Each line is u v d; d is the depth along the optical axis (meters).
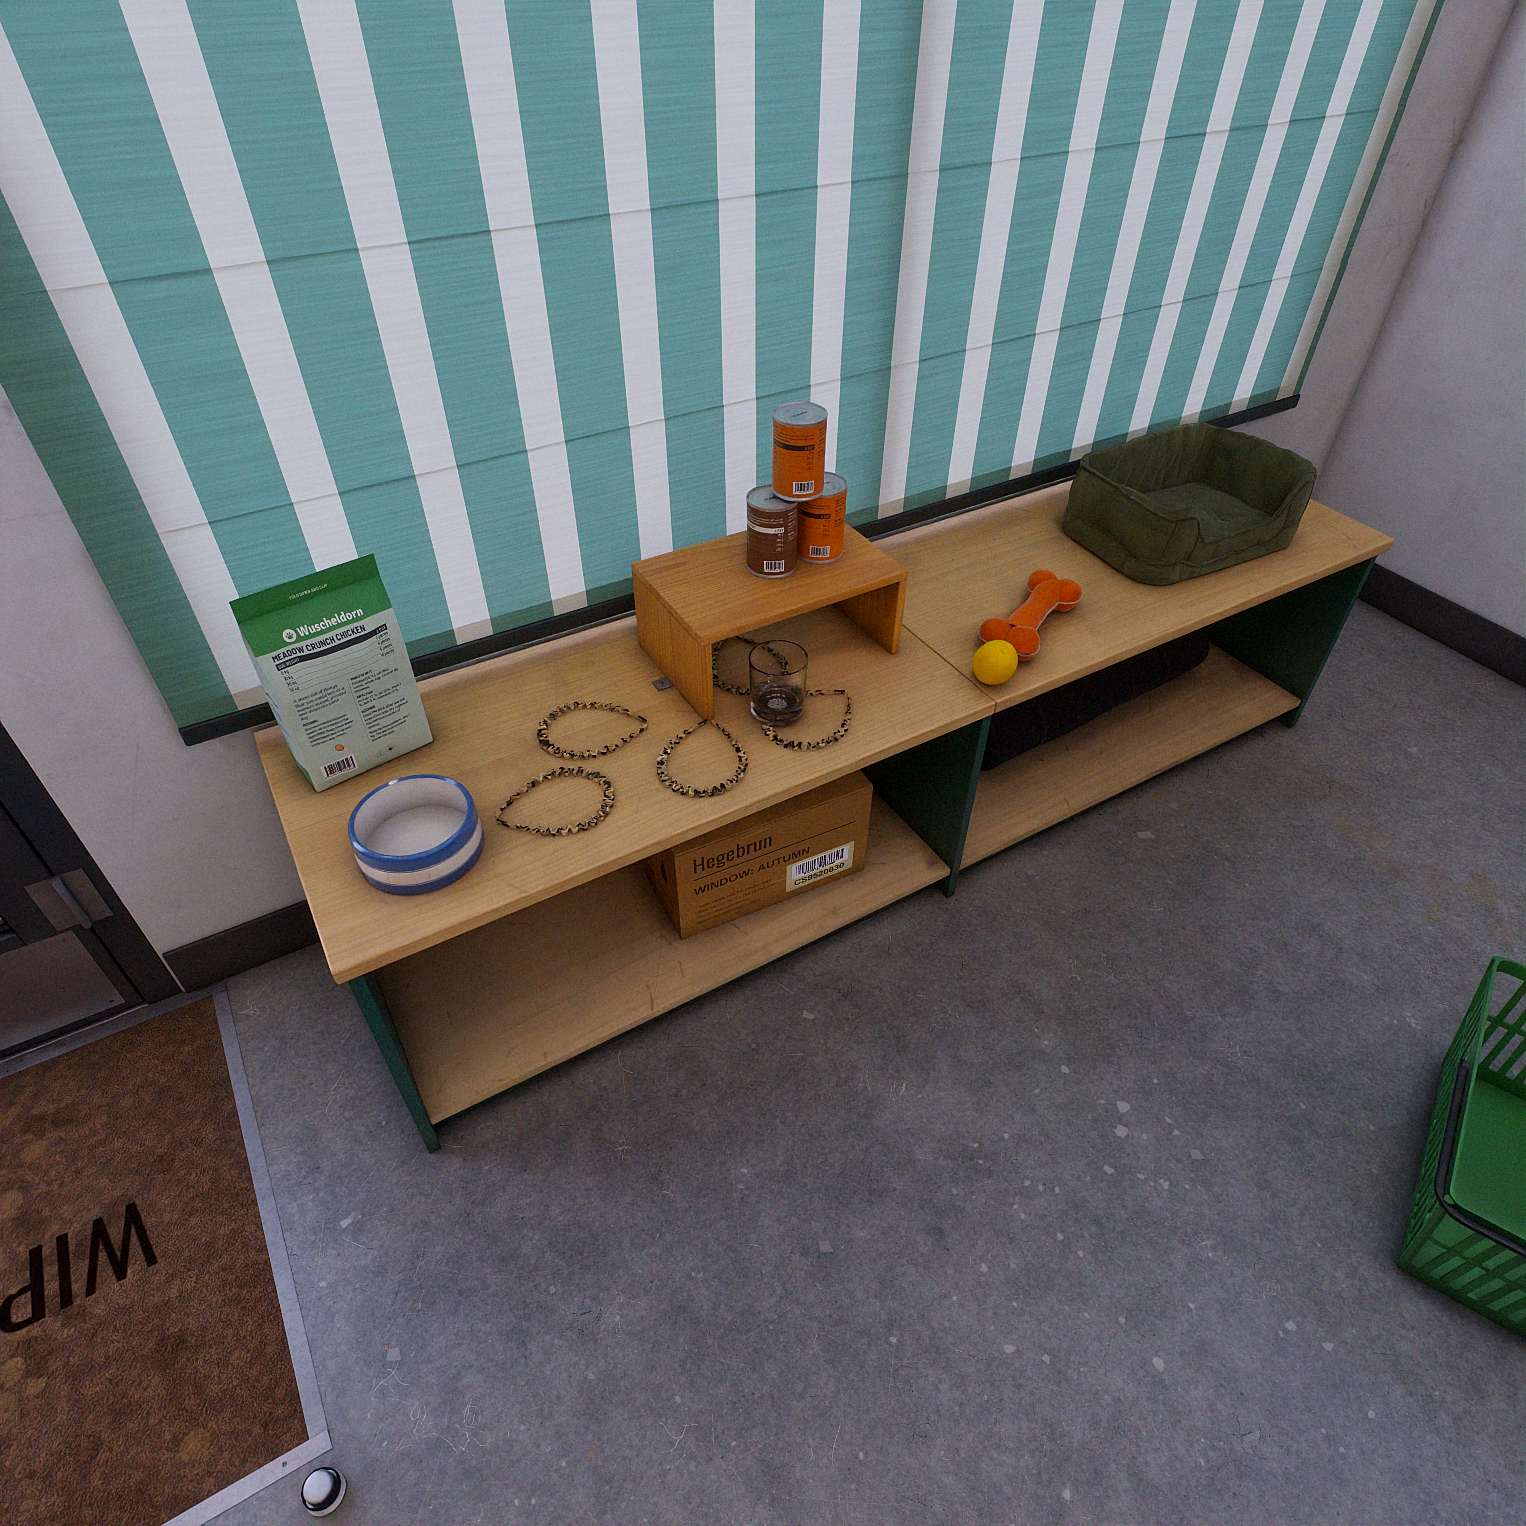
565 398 1.303
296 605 1.162
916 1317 1.243
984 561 1.726
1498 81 1.887
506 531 1.371
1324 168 1.783
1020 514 1.852
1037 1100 1.463
